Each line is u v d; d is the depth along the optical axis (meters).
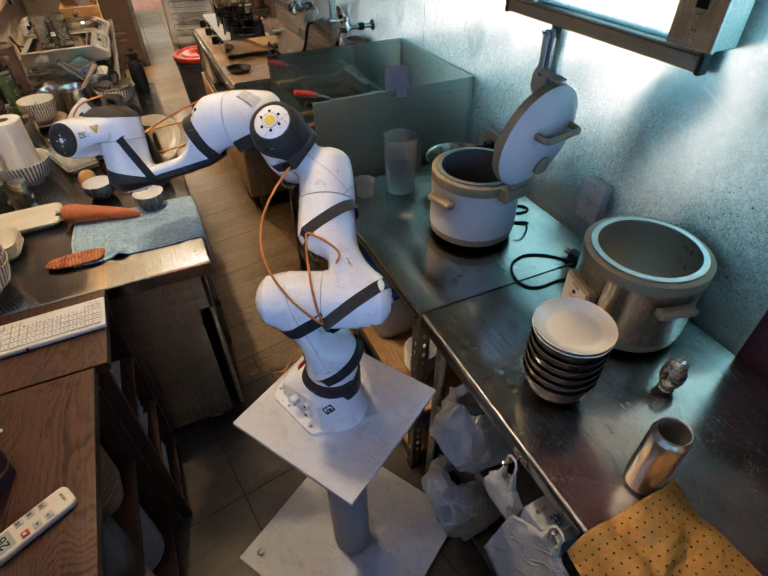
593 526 0.857
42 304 1.321
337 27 2.809
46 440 1.003
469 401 1.415
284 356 2.227
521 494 1.252
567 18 1.279
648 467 0.844
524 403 1.055
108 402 1.215
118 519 1.237
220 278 2.656
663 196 1.208
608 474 0.930
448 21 1.829
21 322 1.255
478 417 1.170
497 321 1.245
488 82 1.714
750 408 1.036
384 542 1.596
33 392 1.096
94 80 2.514
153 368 1.612
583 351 0.909
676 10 0.974
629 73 1.197
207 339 1.634
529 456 0.963
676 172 1.157
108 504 1.206
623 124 1.255
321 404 1.041
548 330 0.961
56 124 0.995
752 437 0.983
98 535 0.863
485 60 1.695
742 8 0.905
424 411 1.601
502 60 1.614
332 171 0.921
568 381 0.953
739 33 0.941
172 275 1.431
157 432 1.555
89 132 1.009
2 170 1.782
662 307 1.031
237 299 2.525
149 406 1.631
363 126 1.710
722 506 0.879
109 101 1.156
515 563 1.056
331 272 0.889
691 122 1.089
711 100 1.035
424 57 2.046
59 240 1.548
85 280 1.395
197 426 1.953
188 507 1.655
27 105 2.132
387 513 1.667
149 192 1.699
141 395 1.624
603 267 1.052
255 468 1.813
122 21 5.225
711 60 1.012
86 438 1.005
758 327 1.082
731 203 1.059
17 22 3.339
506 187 1.315
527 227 1.564
